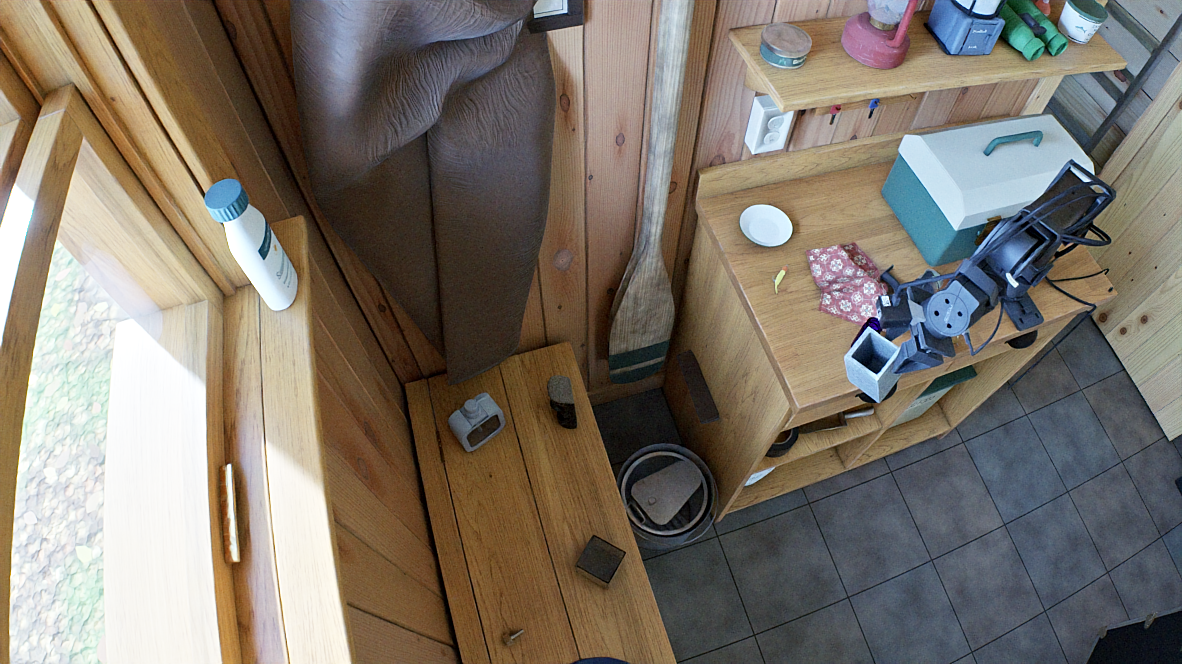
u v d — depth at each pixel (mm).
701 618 1757
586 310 1635
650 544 1769
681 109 1154
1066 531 1851
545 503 1468
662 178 1147
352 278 1264
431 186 1000
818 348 1173
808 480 1865
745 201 1351
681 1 848
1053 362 2178
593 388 2014
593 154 1188
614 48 999
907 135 1224
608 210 1335
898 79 968
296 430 639
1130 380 2136
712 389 1619
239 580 558
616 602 1355
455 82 830
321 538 583
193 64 630
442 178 981
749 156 1318
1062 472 1957
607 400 2090
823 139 1337
